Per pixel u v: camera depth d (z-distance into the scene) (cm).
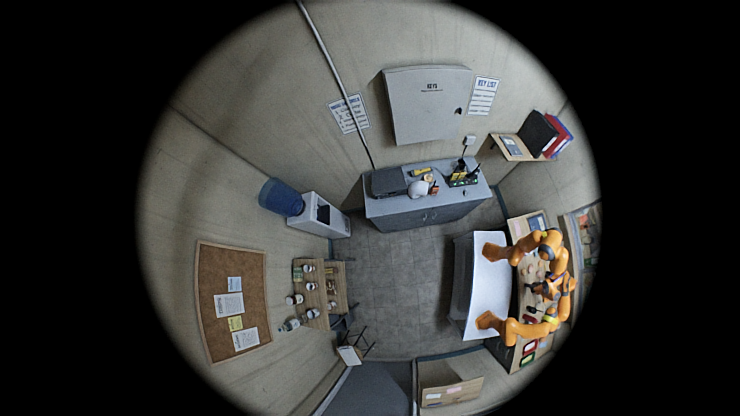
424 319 141.5
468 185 94.0
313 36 21.5
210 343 24.4
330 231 158.7
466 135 78.3
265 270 85.5
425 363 105.8
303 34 19.4
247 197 81.9
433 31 19.1
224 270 53.7
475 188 91.5
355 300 173.1
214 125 41.4
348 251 197.9
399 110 56.3
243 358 37.6
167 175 22.1
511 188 122.7
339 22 17.5
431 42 24.5
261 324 64.4
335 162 105.2
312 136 76.5
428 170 104.3
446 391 43.5
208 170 49.2
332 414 40.5
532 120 40.6
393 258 178.5
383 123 73.3
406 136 73.8
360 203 189.0
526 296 60.2
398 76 38.5
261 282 79.1
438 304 143.3
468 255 131.3
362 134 79.9
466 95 42.0
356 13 14.2
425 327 137.1
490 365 58.6
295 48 24.6
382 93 53.6
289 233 124.7
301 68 34.6
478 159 104.1
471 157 99.6
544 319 26.1
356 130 77.0
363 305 168.2
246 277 68.2
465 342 111.6
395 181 100.5
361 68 39.8
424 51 29.6
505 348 58.0
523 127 52.3
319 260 113.3
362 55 33.5
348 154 98.2
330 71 39.4
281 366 59.0
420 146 93.6
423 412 34.5
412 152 100.2
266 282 84.7
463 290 120.9
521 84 25.3
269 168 96.1
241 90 32.6
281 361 62.1
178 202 30.4
